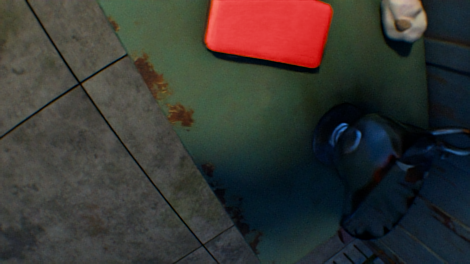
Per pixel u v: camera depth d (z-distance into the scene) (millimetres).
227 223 1766
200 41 276
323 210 453
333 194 447
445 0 338
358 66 367
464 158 447
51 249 1366
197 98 298
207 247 1783
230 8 258
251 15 268
